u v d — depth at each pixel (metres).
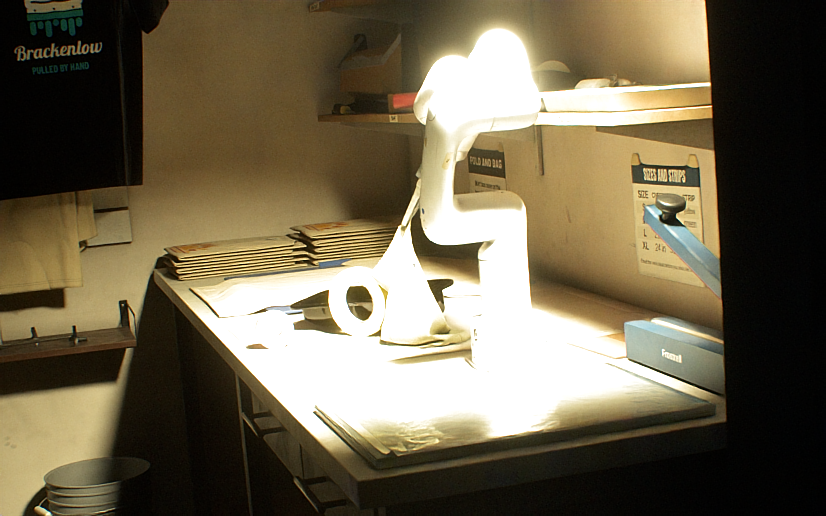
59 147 3.591
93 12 3.572
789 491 0.428
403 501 1.655
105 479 3.922
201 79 3.938
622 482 1.777
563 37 2.903
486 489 1.685
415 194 2.424
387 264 2.482
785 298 0.419
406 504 1.688
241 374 2.455
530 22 3.055
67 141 3.593
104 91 3.599
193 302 3.202
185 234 3.975
